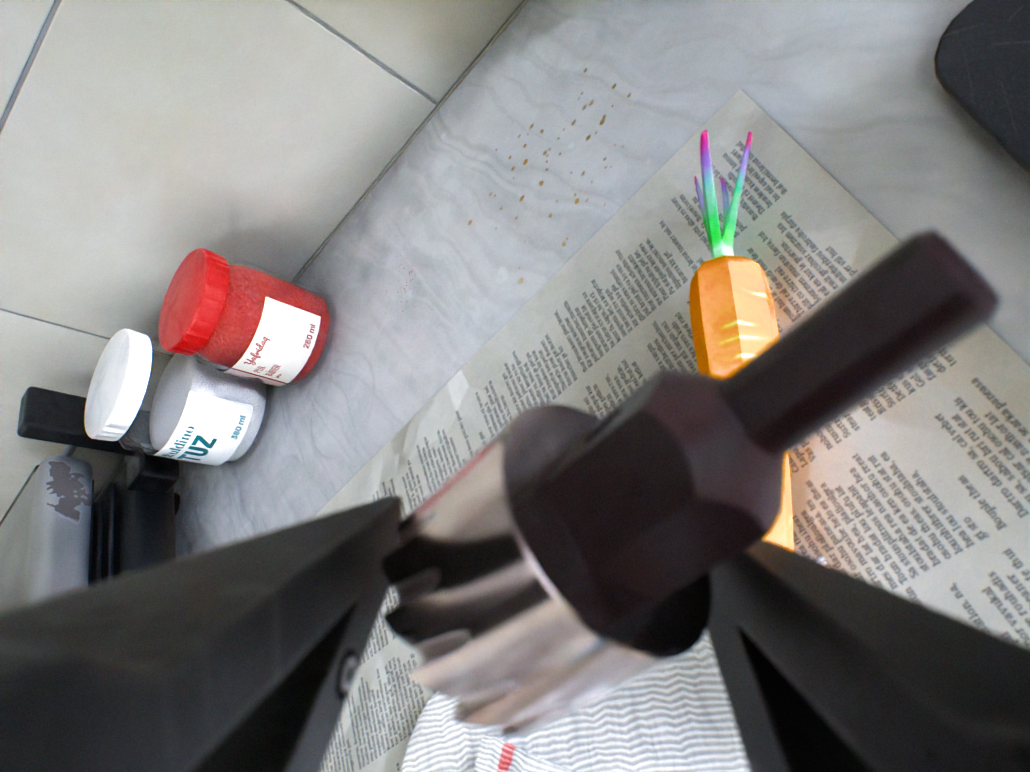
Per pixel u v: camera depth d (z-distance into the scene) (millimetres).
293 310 454
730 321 233
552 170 364
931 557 202
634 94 336
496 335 359
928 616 67
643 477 72
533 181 372
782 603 74
